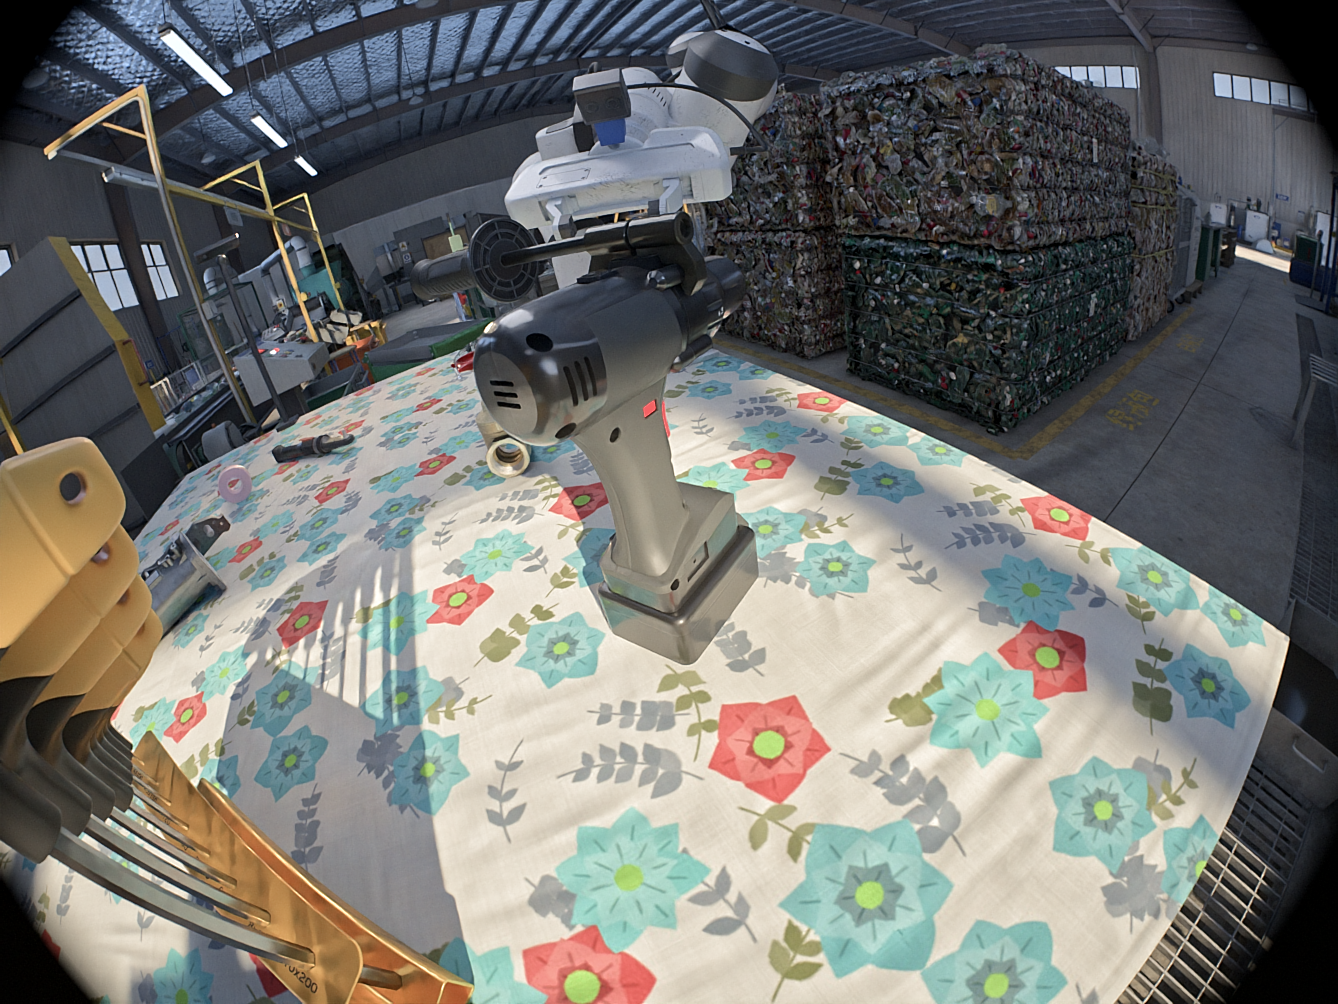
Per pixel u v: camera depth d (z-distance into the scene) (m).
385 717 0.321
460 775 0.275
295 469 0.822
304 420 1.131
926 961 0.144
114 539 0.095
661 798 0.248
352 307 10.790
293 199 4.962
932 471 0.447
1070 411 2.029
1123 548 0.305
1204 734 0.169
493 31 12.792
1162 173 1.993
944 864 0.181
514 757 0.283
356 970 0.111
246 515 0.697
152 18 3.646
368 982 0.131
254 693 0.352
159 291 9.681
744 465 0.521
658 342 0.235
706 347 0.274
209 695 0.353
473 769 0.278
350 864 0.222
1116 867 0.141
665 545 0.303
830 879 0.192
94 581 0.086
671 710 0.297
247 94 9.068
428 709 0.324
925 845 0.192
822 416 0.580
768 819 0.226
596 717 0.301
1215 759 0.154
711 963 0.168
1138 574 0.280
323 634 0.410
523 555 0.461
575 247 0.274
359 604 0.441
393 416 0.934
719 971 0.164
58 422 1.194
